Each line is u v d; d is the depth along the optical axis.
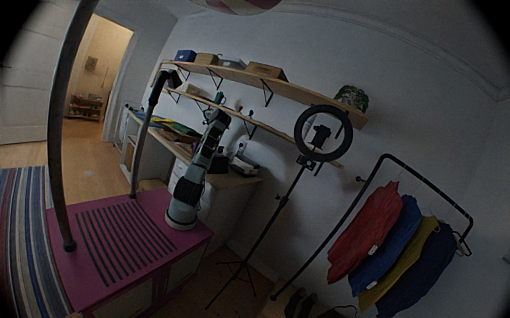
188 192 0.706
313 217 1.233
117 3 0.976
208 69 1.302
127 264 0.434
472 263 0.377
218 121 0.835
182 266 0.705
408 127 0.844
